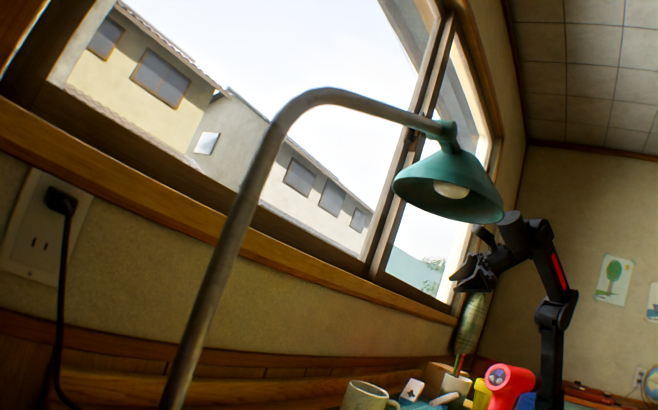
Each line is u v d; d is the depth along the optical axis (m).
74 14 0.330
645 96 1.646
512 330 2.230
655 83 1.519
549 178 2.473
